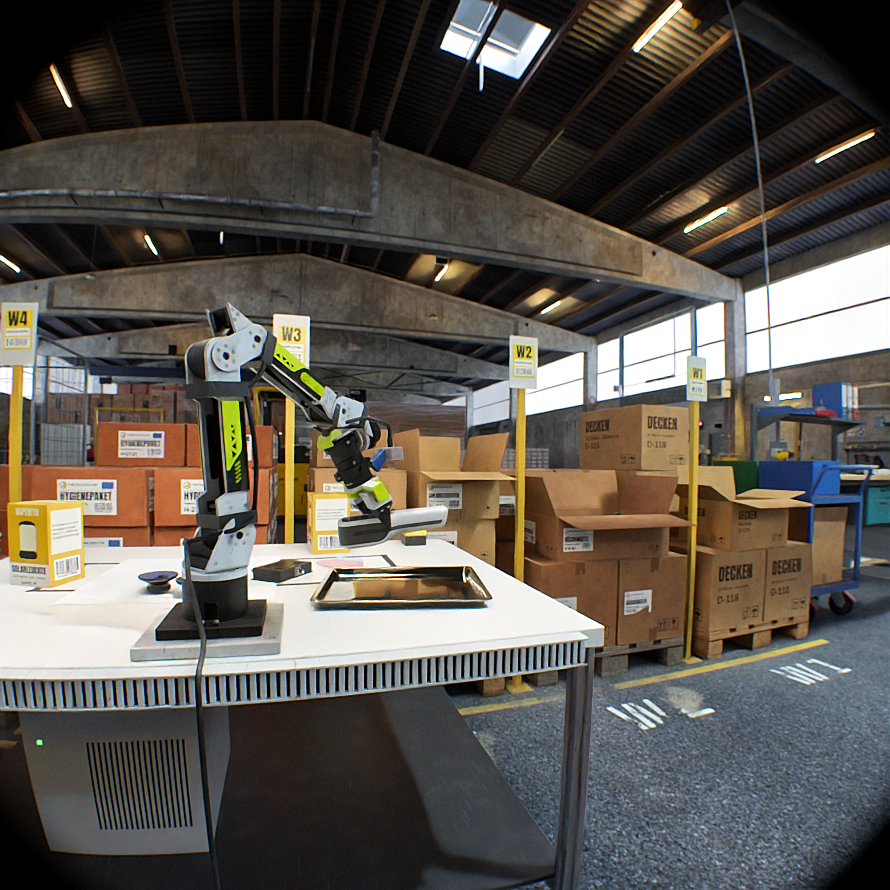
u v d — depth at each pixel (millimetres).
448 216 12872
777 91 8288
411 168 12547
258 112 11239
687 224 13401
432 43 9080
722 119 9520
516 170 12894
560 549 2177
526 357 2091
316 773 1128
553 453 27998
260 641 652
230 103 10702
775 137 9579
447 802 1036
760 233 13193
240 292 19375
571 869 805
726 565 2394
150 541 1666
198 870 791
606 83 9305
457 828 951
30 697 527
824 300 13102
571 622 810
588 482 2696
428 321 21732
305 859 848
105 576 1038
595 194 13266
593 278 14432
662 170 11638
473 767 1171
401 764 1179
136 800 806
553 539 2206
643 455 2929
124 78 8807
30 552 912
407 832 937
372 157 11788
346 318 20662
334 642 707
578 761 801
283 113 11444
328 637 726
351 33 9011
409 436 2090
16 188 9719
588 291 19540
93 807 782
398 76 9981
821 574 2912
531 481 2282
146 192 10235
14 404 1530
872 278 11672
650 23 7495
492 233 13254
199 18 7914
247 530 728
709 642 2368
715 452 17254
